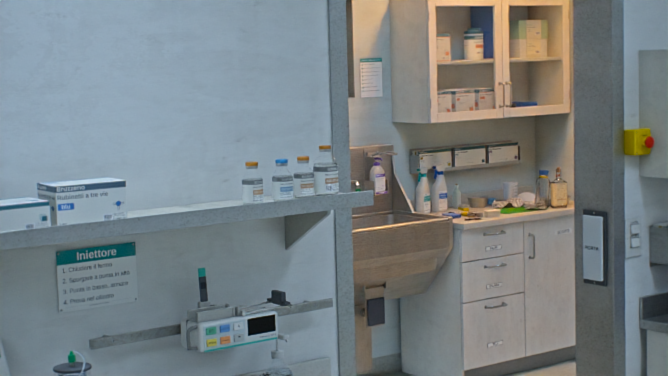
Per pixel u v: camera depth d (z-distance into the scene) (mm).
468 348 6876
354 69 6994
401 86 7080
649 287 4343
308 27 3437
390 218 7087
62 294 3062
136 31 3135
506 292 7015
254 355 3407
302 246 3475
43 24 2991
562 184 7254
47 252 3037
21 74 2968
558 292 7259
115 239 3140
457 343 6891
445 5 6916
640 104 4240
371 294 6634
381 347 7243
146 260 3195
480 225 6831
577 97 4281
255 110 3356
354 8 6966
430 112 6906
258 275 3397
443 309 6959
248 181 3161
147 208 3187
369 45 7044
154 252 3207
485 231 6890
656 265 4351
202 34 3245
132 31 3129
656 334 4271
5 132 2955
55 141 3029
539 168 7843
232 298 3354
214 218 3023
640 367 4344
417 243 6622
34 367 3037
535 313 7160
